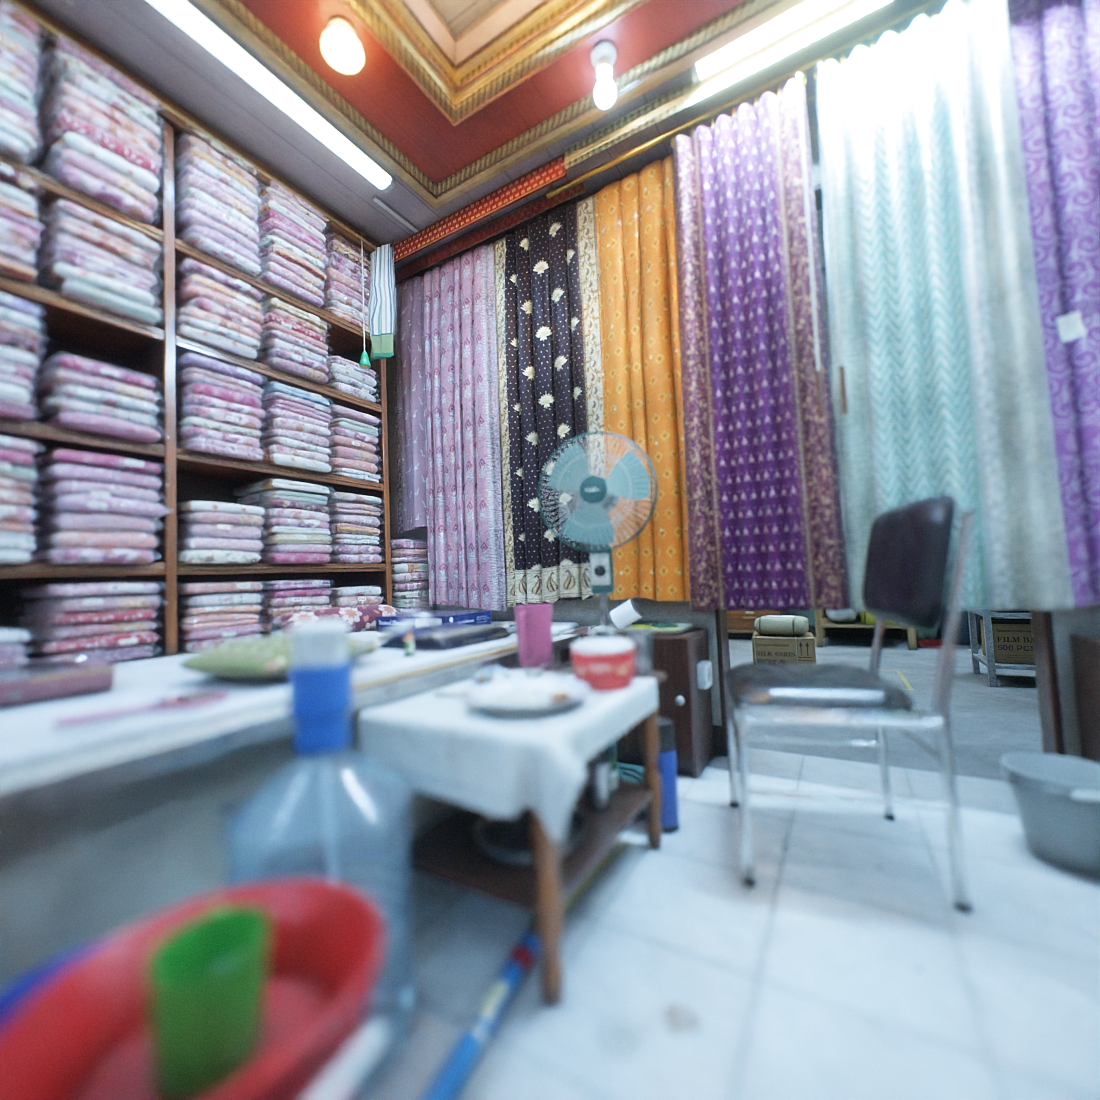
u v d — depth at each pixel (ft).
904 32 4.783
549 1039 2.485
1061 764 4.075
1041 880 3.551
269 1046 1.696
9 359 4.329
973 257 4.442
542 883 2.703
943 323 4.549
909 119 4.763
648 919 3.311
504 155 6.382
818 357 4.860
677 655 5.581
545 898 2.679
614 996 2.721
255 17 4.789
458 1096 2.231
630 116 5.955
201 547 5.528
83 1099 1.542
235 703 2.953
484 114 5.885
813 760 5.894
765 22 4.905
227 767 2.953
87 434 4.842
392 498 9.293
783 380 5.244
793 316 5.255
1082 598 4.295
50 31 4.717
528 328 7.331
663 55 5.260
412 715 3.192
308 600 6.625
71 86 4.824
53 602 4.605
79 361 4.743
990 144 4.433
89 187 4.901
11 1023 1.471
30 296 4.561
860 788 5.111
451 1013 2.658
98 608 4.752
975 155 4.481
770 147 5.278
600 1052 2.407
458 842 3.445
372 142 6.074
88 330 5.282
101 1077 1.610
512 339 7.420
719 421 5.572
